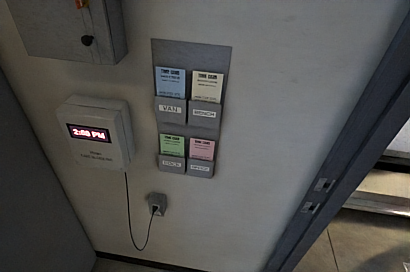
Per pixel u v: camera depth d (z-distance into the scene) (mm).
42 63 760
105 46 591
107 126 740
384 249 1869
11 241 932
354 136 705
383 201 2013
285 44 613
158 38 653
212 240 1317
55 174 1143
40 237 1093
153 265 1659
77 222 1387
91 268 1650
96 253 1678
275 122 768
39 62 760
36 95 848
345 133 709
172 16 612
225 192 1033
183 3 589
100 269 1660
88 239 1546
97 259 1708
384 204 2007
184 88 717
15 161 899
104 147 803
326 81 658
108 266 1677
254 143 836
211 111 740
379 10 537
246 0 564
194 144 858
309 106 714
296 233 1071
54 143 999
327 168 799
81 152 838
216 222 1195
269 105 732
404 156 1601
